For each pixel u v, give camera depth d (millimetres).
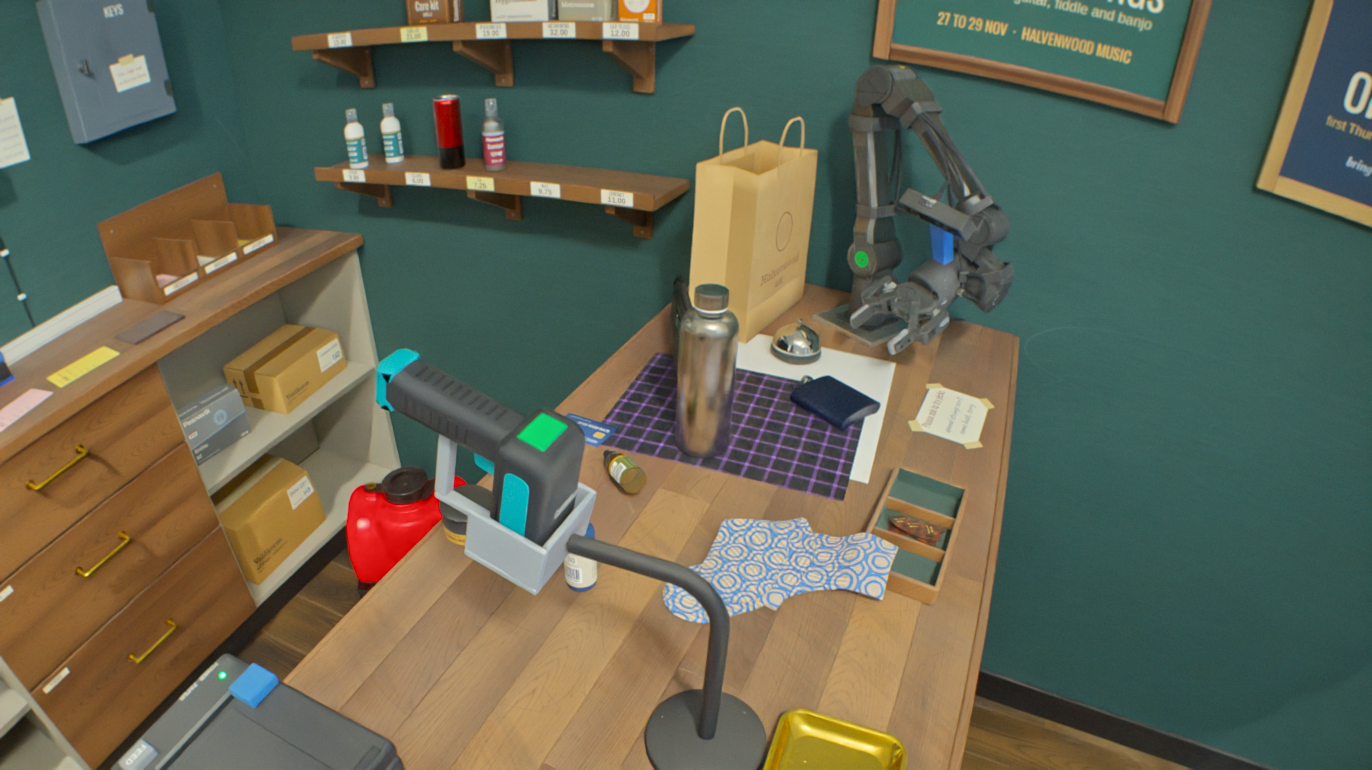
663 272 1566
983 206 986
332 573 2225
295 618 2089
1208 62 857
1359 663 1269
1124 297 1149
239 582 1871
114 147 1491
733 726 666
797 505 915
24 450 1223
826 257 1382
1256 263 993
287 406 1944
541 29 1158
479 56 1310
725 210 1122
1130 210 1057
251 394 1954
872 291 1118
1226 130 902
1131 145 995
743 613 785
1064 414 1337
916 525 865
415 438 2283
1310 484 1143
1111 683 1647
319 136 1718
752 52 1192
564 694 711
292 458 2414
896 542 846
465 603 799
